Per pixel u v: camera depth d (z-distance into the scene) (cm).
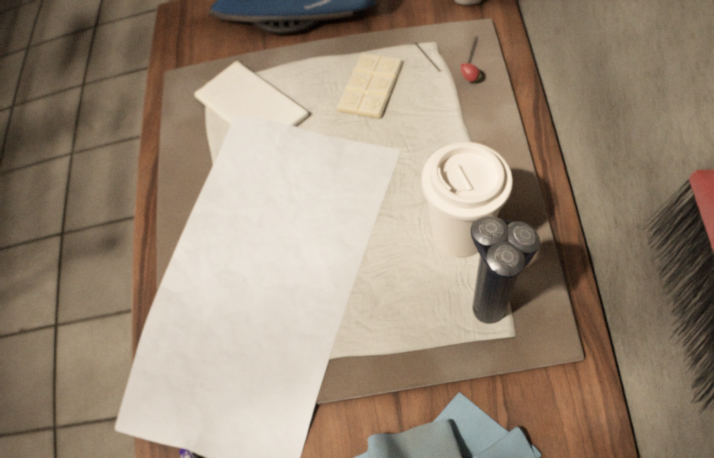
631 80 71.1
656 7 61.4
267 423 83.8
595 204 90.2
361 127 97.5
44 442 155.2
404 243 92.1
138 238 90.9
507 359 88.2
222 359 85.4
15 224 173.3
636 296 81.0
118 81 190.7
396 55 102.2
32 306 166.0
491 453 83.5
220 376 84.7
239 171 93.7
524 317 90.1
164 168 93.6
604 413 87.8
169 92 98.0
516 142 98.4
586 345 90.5
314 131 96.8
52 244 172.1
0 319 164.1
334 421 85.1
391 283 90.2
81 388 160.4
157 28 103.5
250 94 97.3
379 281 90.2
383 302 89.3
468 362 87.7
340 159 95.5
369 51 102.2
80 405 159.1
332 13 102.4
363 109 97.2
